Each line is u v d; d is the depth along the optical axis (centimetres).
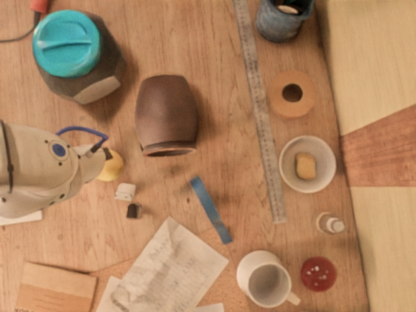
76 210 84.6
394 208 65.9
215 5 88.4
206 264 83.4
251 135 86.1
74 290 82.5
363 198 79.1
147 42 87.6
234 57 87.5
